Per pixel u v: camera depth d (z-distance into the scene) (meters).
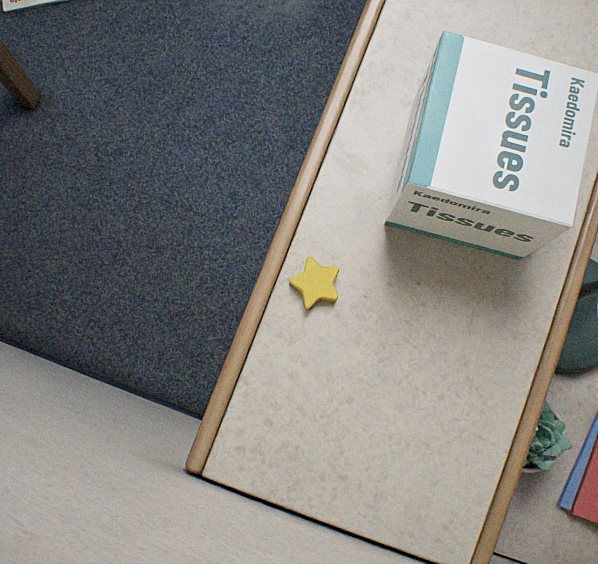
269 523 0.536
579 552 0.947
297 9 1.845
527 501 0.956
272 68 1.820
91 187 1.767
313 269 0.644
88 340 1.714
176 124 1.794
